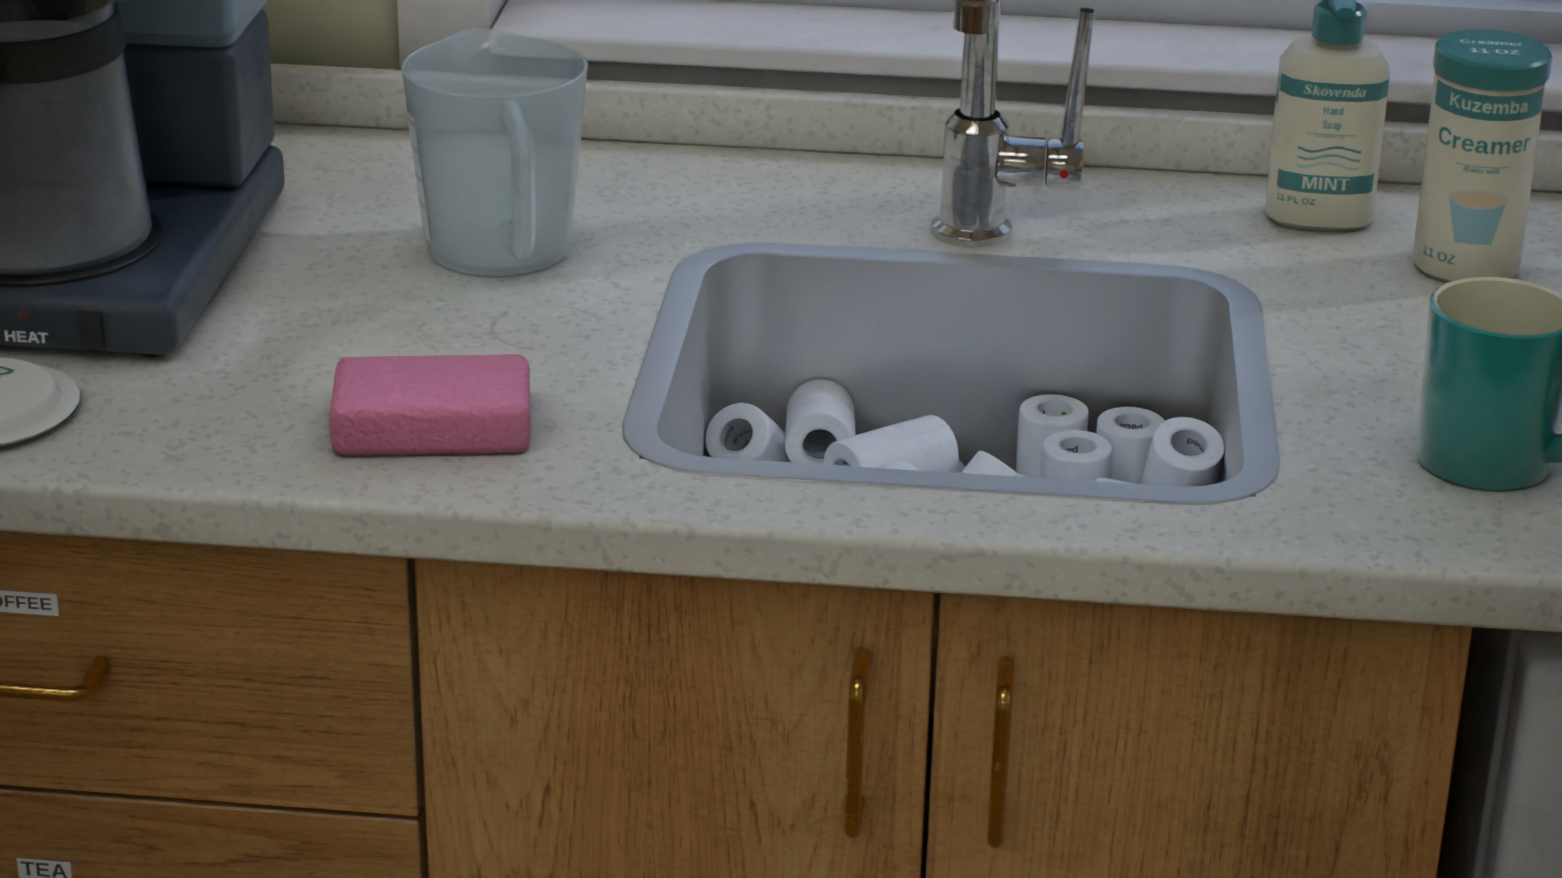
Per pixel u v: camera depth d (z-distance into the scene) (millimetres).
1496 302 1658
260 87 1907
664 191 2001
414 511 1590
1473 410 1610
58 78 1707
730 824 1690
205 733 1698
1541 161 2022
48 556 1656
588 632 1643
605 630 1641
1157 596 1567
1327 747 1630
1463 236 1866
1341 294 1868
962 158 1906
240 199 1874
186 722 1696
